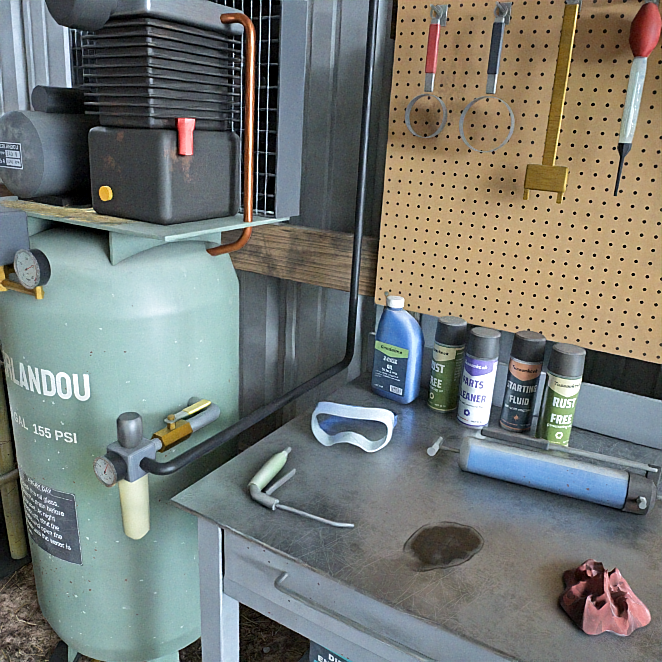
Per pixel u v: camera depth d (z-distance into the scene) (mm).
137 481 1206
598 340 1205
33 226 1260
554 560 849
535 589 791
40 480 1225
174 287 1138
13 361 1167
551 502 987
